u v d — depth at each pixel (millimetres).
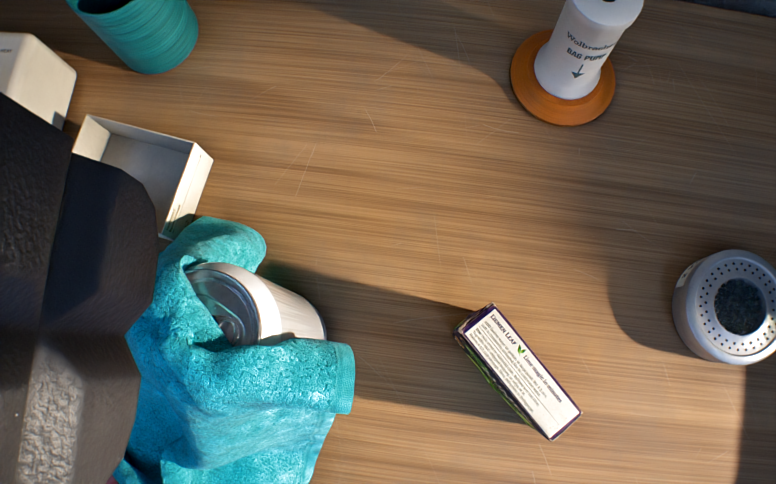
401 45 450
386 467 397
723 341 376
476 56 447
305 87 446
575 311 411
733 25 447
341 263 422
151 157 439
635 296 412
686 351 404
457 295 416
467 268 419
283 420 300
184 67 453
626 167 428
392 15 455
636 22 449
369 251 423
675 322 402
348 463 398
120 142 443
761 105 434
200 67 453
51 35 464
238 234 374
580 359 406
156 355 239
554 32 378
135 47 406
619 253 418
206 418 257
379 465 397
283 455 370
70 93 441
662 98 437
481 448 397
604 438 396
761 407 395
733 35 445
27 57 383
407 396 405
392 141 437
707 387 399
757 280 382
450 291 416
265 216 430
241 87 448
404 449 399
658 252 417
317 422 322
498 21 452
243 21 459
